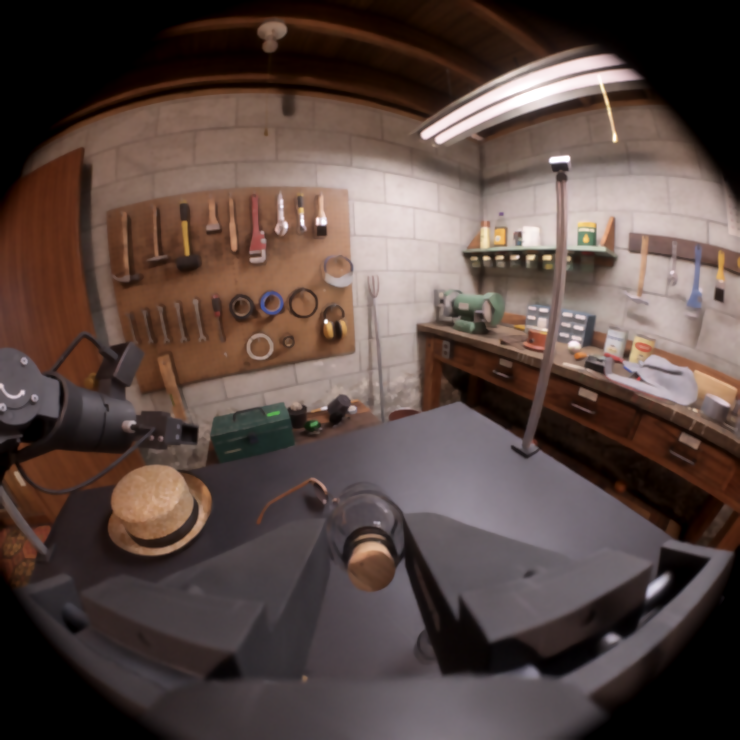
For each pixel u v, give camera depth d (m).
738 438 0.269
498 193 1.401
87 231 0.678
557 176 0.366
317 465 0.636
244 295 1.087
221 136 0.803
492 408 1.963
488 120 0.742
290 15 0.335
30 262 0.467
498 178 1.352
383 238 1.362
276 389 1.411
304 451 0.691
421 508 0.495
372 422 1.411
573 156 0.863
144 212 0.779
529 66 0.347
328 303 1.340
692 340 0.637
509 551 0.056
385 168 1.200
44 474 0.719
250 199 0.979
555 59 0.273
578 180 0.909
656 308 0.778
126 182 0.688
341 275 1.315
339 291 1.343
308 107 0.897
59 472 0.774
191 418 1.233
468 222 1.560
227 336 1.169
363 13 0.406
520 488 0.514
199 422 1.263
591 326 1.071
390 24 0.469
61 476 0.783
